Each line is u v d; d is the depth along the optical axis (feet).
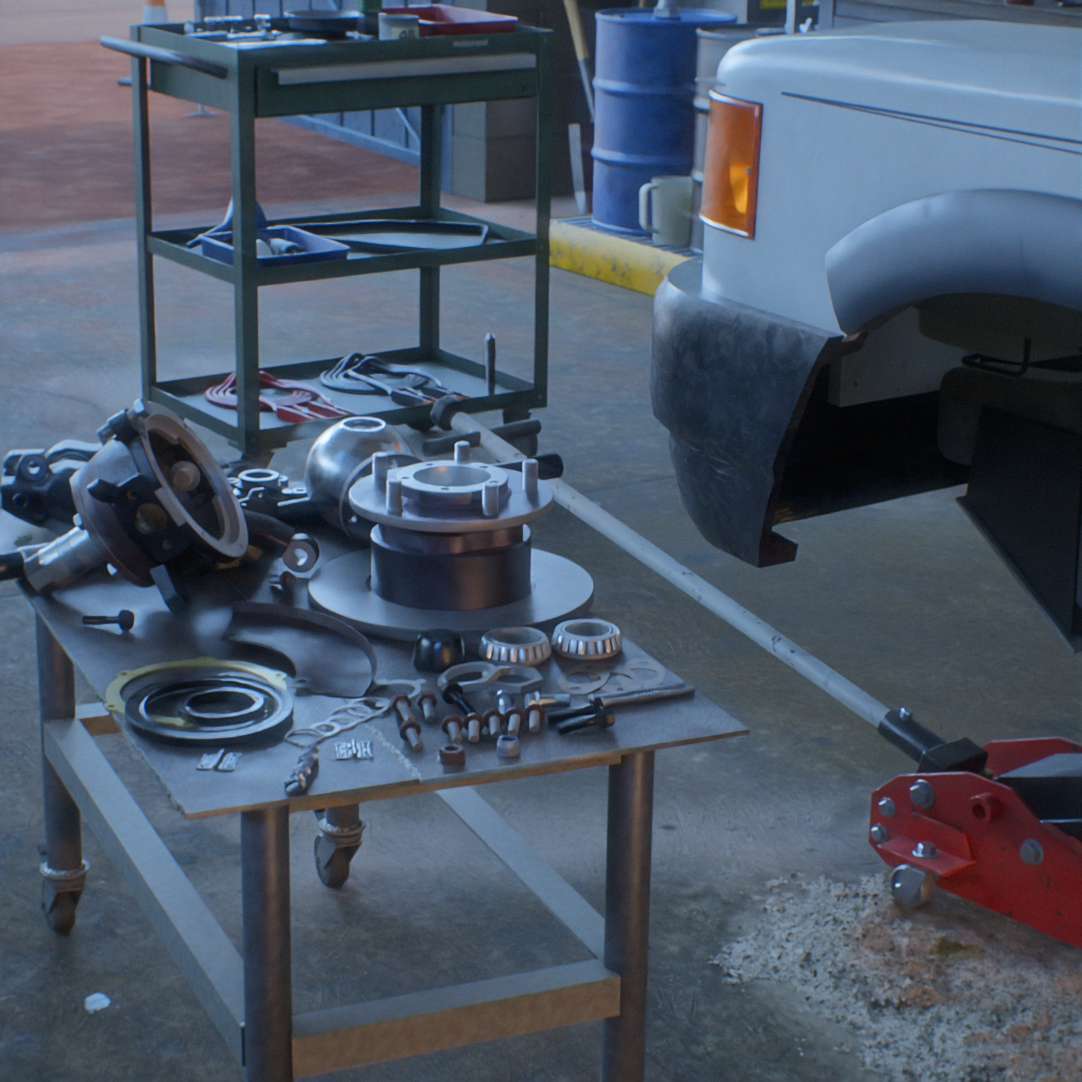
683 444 9.909
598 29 22.439
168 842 10.939
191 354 19.682
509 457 12.522
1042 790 10.107
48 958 9.879
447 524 8.151
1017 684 12.972
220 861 10.762
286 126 31.662
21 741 12.016
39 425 17.567
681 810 11.359
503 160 26.421
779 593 14.315
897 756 12.013
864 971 9.811
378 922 10.228
